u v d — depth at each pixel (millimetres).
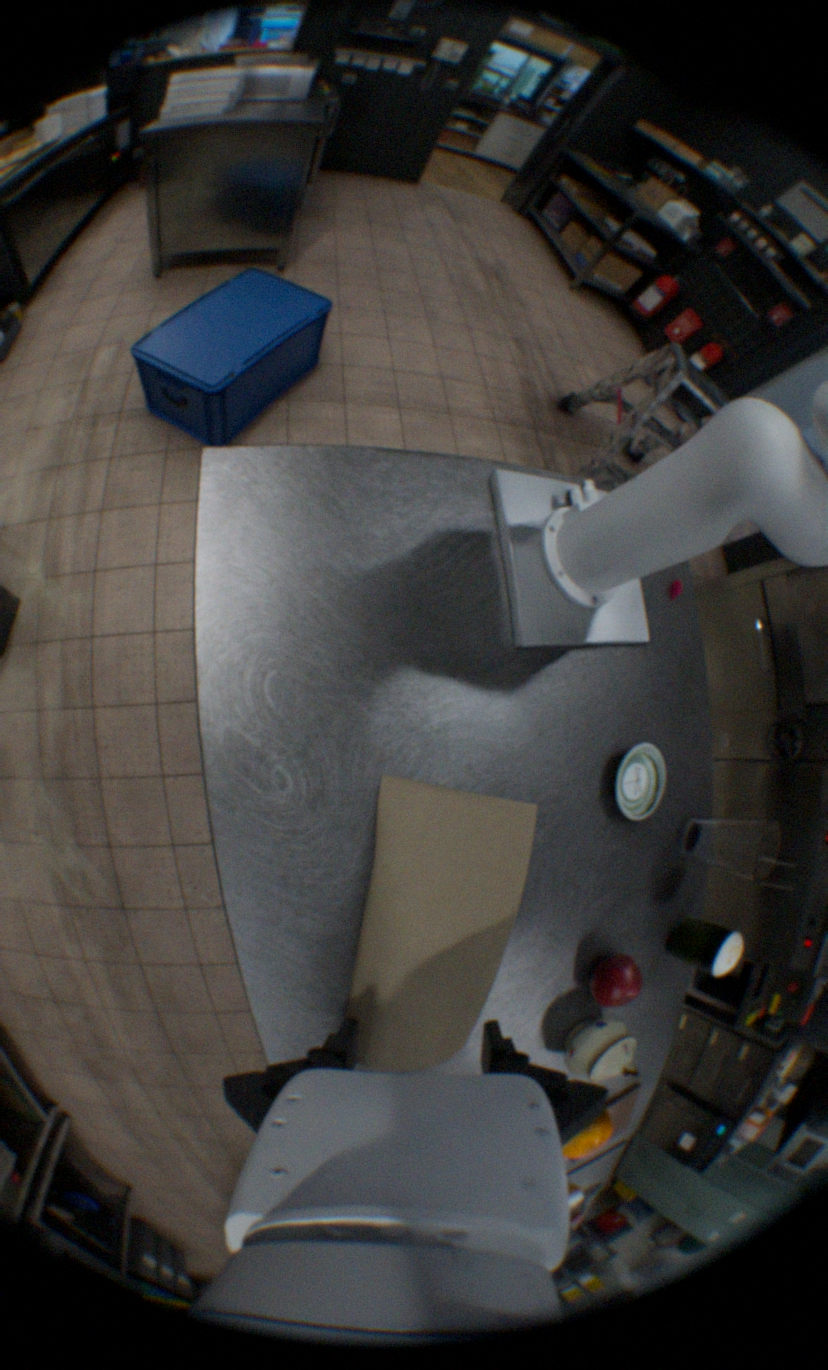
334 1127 80
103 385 1192
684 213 1101
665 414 2028
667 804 509
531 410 1678
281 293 1080
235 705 382
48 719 1062
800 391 1355
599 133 994
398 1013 318
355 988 345
